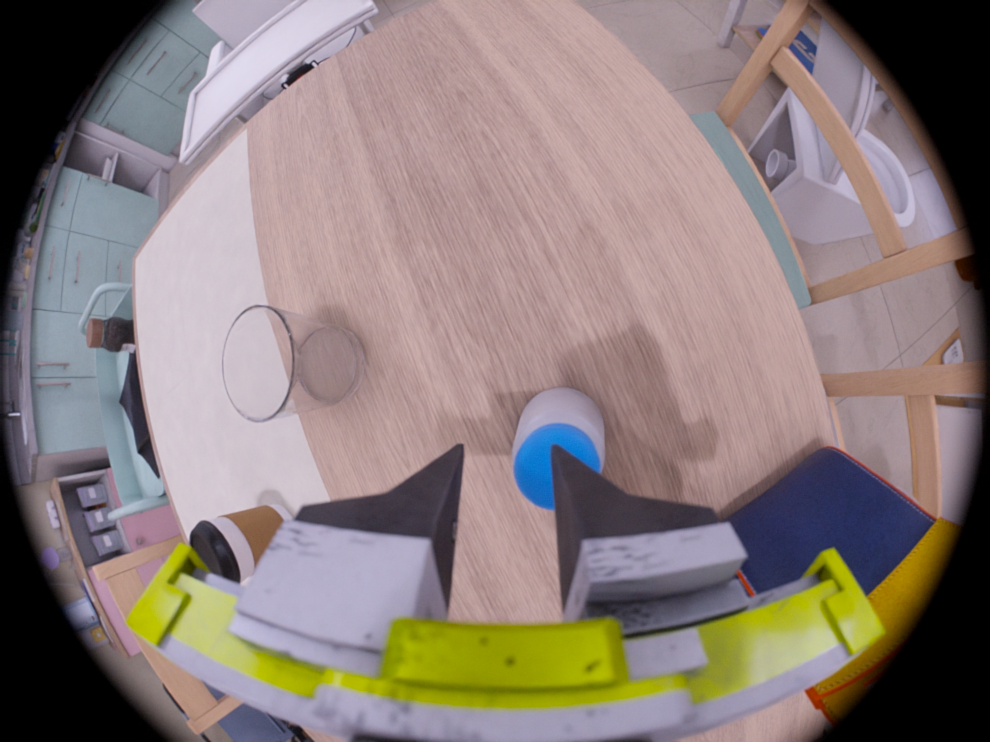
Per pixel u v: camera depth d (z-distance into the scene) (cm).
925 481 23.2
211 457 33.5
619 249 24.4
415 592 5.8
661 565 6.1
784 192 61.6
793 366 21.4
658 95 23.3
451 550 9.7
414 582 6.0
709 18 82.6
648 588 6.1
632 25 90.5
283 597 5.3
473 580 26.6
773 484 21.6
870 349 74.8
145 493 52.4
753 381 22.2
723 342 22.8
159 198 138.8
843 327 77.9
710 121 47.1
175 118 117.5
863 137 45.6
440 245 27.3
